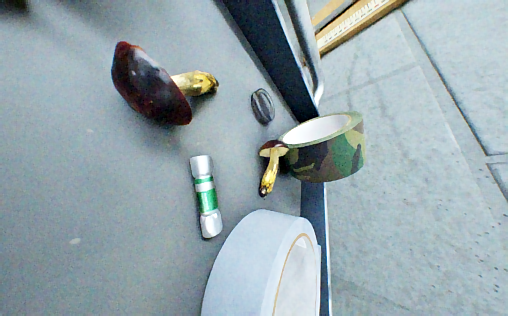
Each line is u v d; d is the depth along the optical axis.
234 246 0.082
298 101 0.213
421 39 0.224
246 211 0.111
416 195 0.166
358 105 0.257
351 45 0.323
